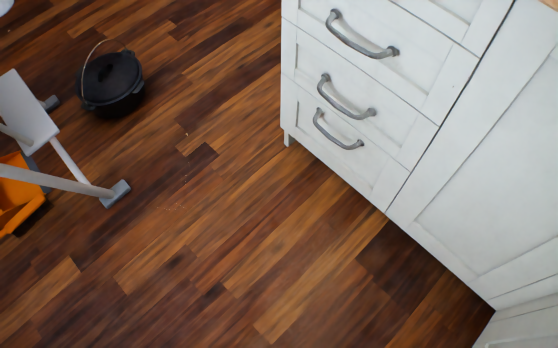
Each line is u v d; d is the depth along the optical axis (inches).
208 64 56.33
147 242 43.79
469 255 34.21
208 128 51.10
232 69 55.92
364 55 27.01
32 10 62.89
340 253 43.77
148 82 54.66
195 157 49.06
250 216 45.60
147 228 44.57
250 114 52.26
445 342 39.20
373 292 41.77
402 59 24.96
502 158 23.86
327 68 31.83
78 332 38.70
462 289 41.91
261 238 44.41
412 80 25.59
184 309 40.46
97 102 47.75
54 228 44.12
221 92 53.91
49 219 44.62
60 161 48.41
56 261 42.25
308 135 42.32
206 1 63.17
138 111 52.25
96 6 62.93
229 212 45.77
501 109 21.10
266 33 59.56
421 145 28.98
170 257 43.07
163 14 61.61
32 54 57.60
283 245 44.08
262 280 42.19
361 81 29.26
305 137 42.67
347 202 46.68
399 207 37.62
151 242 43.80
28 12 62.66
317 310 40.80
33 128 36.81
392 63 25.92
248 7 62.47
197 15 61.45
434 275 42.68
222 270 42.59
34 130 36.70
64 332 38.59
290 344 39.10
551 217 23.53
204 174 47.98
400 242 44.47
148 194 46.57
